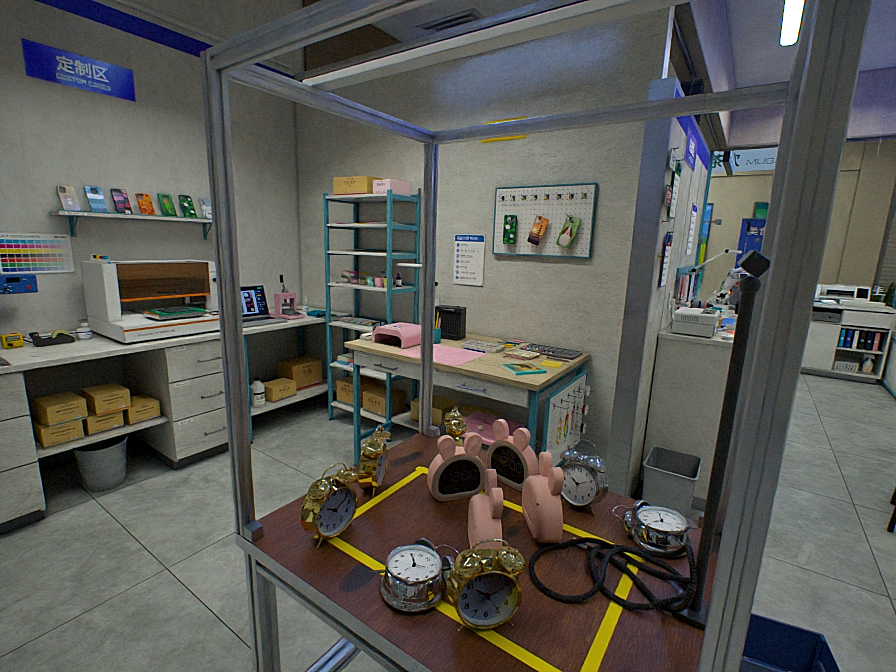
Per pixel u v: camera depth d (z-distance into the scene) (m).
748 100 0.810
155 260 2.680
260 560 0.864
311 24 0.573
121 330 2.191
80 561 1.771
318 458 2.674
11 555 1.789
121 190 2.545
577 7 0.577
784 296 0.340
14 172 2.178
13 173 2.176
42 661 1.352
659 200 1.835
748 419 0.360
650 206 1.858
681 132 2.006
